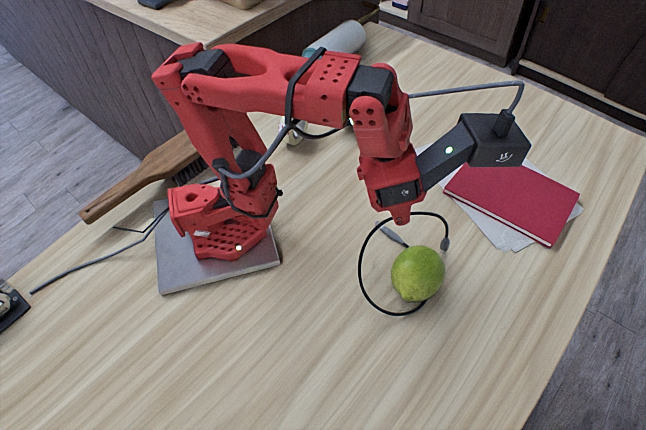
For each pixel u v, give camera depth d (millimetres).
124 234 532
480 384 408
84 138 1891
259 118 662
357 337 442
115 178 1728
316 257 503
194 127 352
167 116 1124
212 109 365
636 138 615
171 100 335
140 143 1513
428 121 646
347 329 447
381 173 335
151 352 437
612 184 559
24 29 1590
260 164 314
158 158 555
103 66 1209
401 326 448
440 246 481
